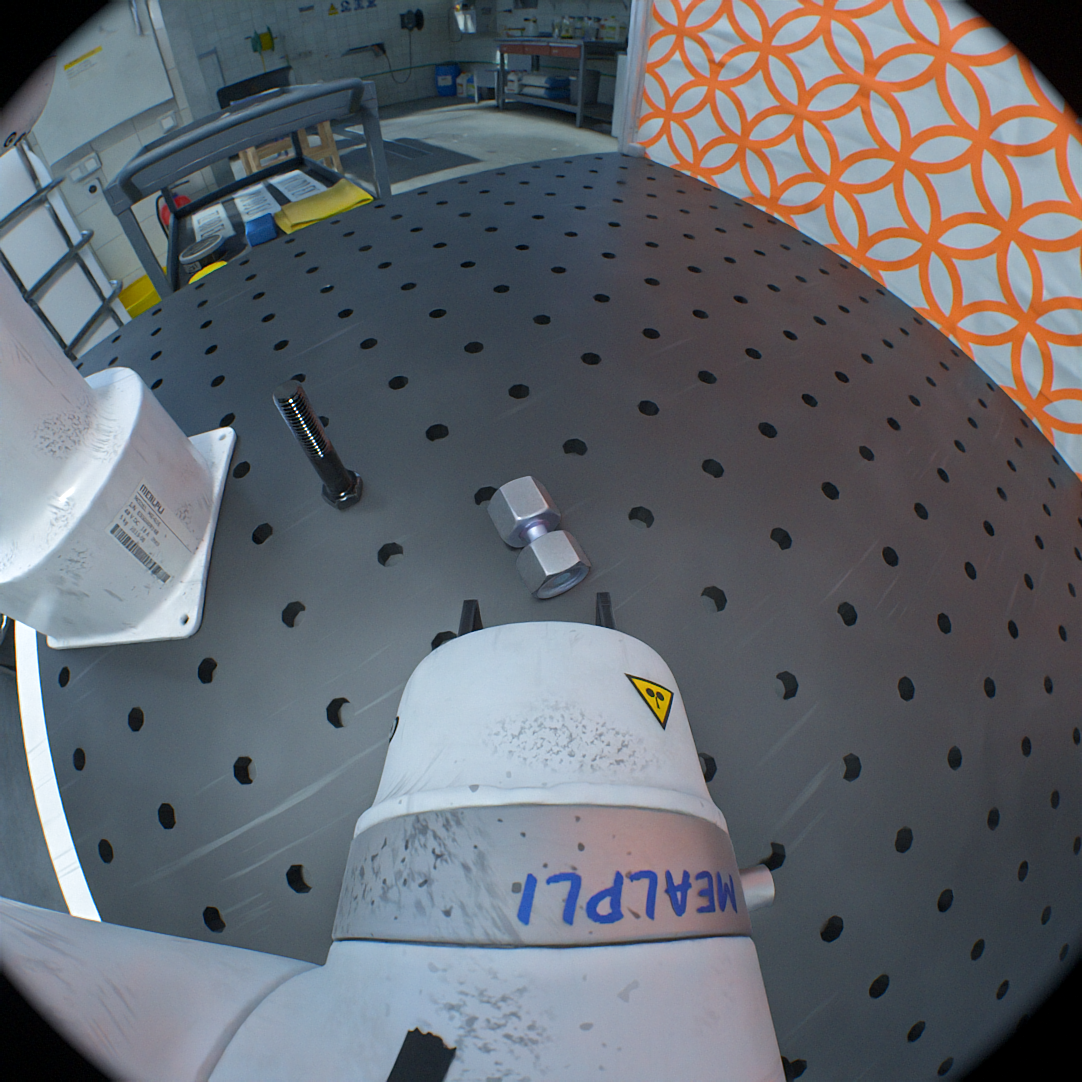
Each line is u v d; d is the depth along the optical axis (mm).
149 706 156
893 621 181
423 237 343
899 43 158
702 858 54
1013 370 267
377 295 295
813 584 191
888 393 261
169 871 122
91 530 125
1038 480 233
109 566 138
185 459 180
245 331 283
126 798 134
